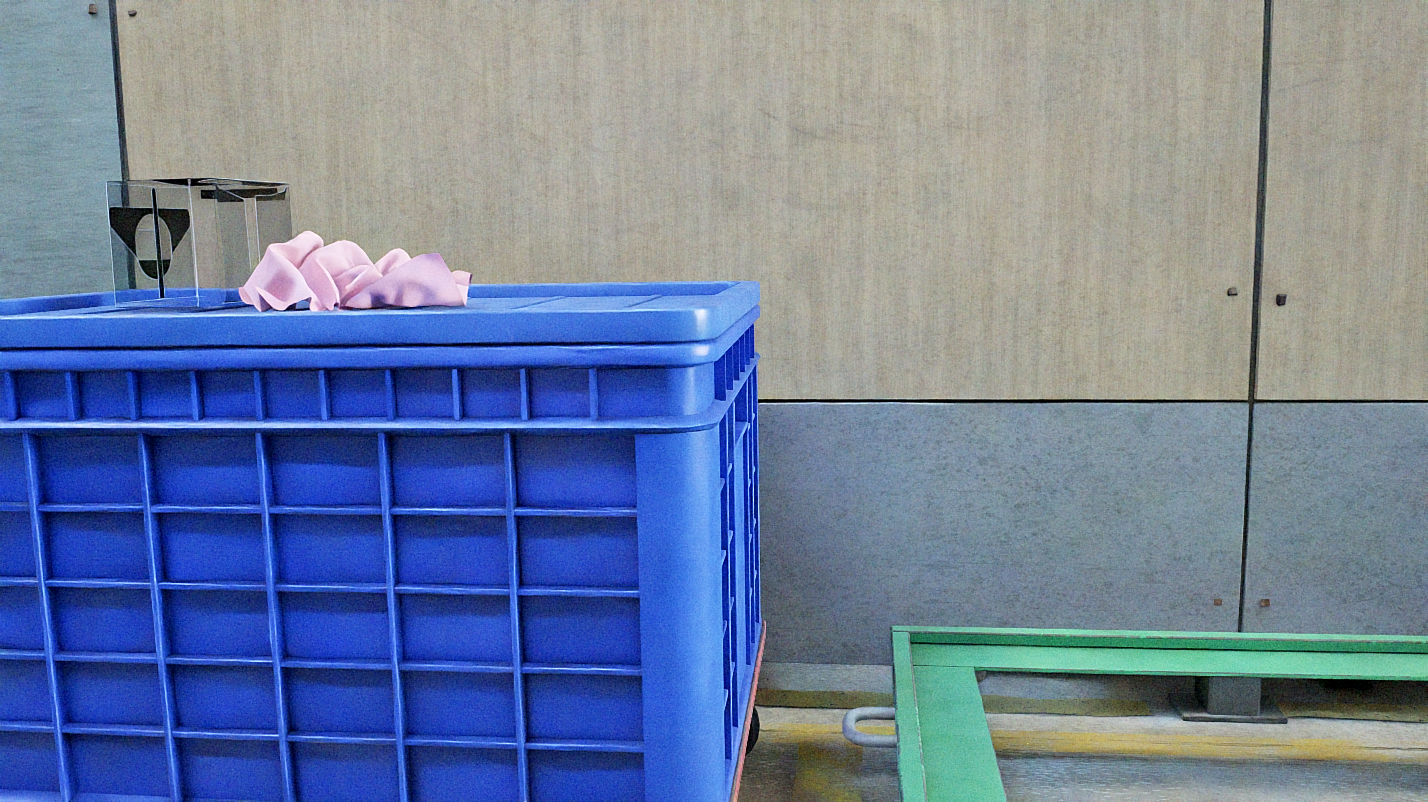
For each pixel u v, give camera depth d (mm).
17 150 1201
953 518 1135
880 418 1130
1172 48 1049
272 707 703
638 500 652
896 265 1107
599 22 1109
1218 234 1067
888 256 1107
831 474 1144
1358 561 1093
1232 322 1077
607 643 676
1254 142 1052
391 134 1150
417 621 686
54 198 1204
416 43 1134
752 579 980
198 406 670
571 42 1115
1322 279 1061
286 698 697
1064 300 1093
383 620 688
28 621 711
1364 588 1096
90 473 693
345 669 695
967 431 1121
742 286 912
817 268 1117
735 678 812
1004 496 1126
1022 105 1073
